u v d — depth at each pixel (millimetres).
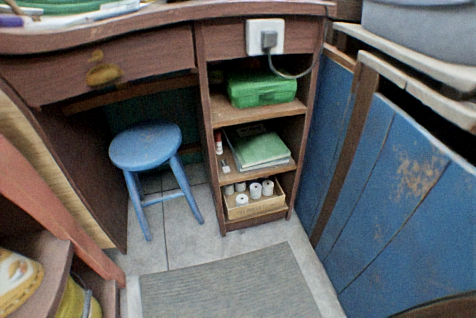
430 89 348
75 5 1929
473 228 303
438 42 344
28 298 444
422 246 398
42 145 525
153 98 1069
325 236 862
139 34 446
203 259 968
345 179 677
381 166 511
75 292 542
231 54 540
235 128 980
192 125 1229
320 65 680
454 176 317
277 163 870
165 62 508
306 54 631
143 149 819
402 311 467
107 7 480
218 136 864
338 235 763
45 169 573
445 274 355
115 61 466
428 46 362
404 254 451
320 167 822
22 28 397
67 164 614
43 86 437
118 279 799
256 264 943
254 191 1045
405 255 448
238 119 673
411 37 389
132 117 1097
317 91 736
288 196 1020
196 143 1284
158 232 1065
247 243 1026
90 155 810
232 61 1026
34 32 358
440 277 364
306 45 569
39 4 1866
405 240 447
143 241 1024
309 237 1017
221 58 540
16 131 479
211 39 503
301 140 793
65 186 635
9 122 462
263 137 931
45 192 487
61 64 423
